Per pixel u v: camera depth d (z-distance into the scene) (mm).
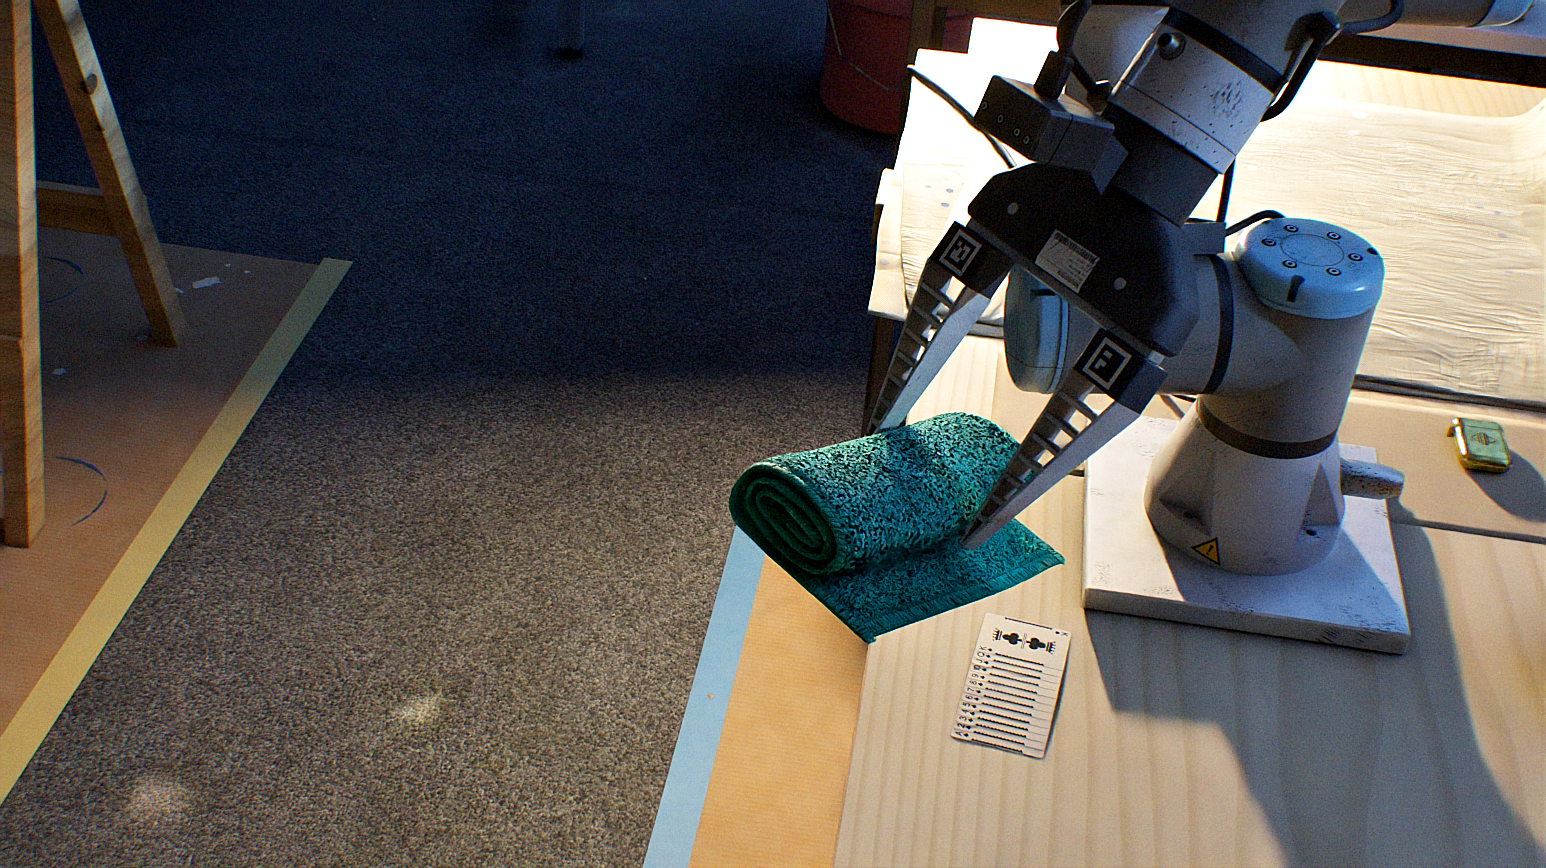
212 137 3212
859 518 810
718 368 2751
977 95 1794
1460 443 1375
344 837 2008
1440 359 1475
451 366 2715
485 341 2771
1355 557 1251
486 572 2362
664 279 2937
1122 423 849
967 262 916
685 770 2113
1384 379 1450
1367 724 1151
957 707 1141
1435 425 1411
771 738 2161
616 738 2148
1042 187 892
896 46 3255
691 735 2157
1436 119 1805
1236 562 1226
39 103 3271
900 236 1579
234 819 2019
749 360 2773
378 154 3200
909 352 941
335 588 2321
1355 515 1288
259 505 2440
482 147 3241
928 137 1719
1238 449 1203
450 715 2161
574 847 2016
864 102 3335
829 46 3358
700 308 2877
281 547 2376
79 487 2445
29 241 2231
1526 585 1267
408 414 2616
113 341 2712
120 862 1963
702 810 2068
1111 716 1143
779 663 2261
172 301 2665
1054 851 1055
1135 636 1202
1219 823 1079
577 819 2048
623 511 2475
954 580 876
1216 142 842
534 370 2719
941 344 924
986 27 1934
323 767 2086
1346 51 2100
